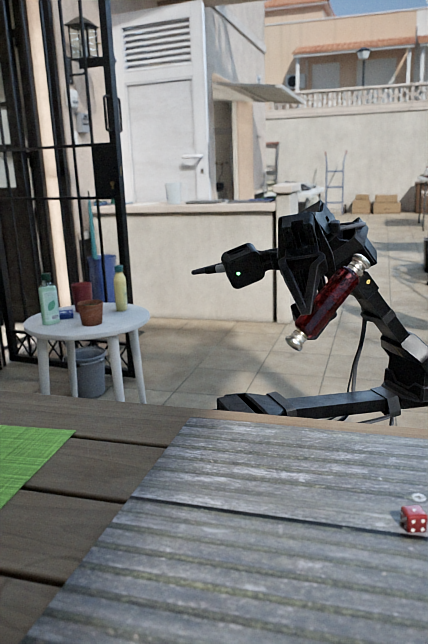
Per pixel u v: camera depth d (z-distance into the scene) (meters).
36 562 0.410
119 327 1.894
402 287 4.591
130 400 2.547
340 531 0.429
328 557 0.401
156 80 3.903
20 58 3.434
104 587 0.381
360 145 11.086
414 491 0.477
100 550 0.418
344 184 11.366
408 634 0.334
